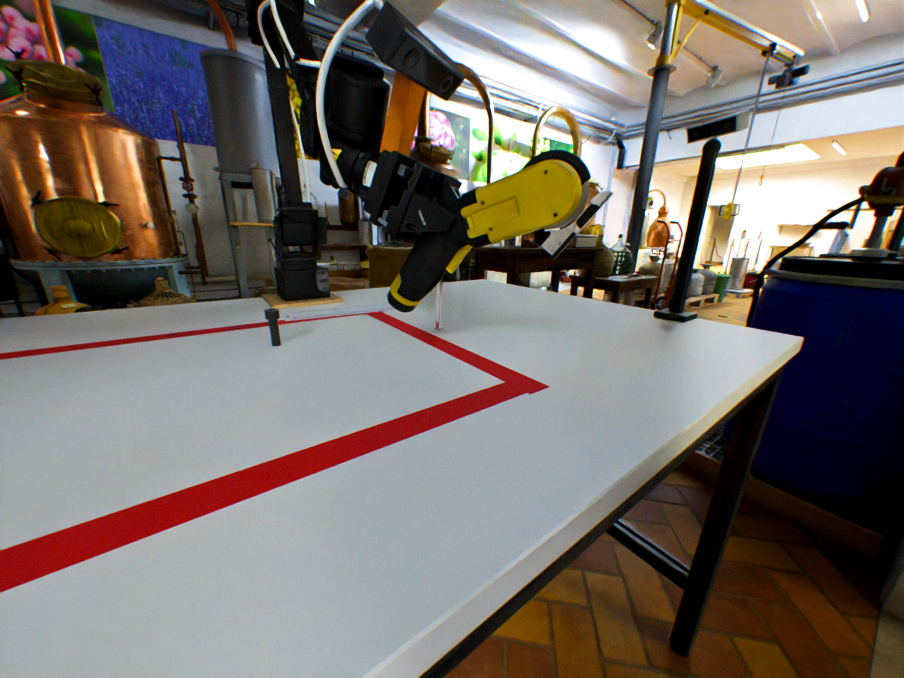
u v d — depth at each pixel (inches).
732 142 278.30
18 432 10.51
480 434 10.92
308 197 29.36
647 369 16.59
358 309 27.84
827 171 358.80
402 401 12.94
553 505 8.12
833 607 35.70
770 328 47.89
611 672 29.97
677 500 49.78
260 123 147.25
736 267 223.37
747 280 246.10
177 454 9.65
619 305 31.84
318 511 7.80
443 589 6.15
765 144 262.53
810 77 238.68
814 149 308.58
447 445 10.32
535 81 277.14
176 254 133.44
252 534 7.18
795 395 45.39
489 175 224.88
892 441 41.74
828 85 230.07
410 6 173.53
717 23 159.59
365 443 10.32
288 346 18.76
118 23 143.37
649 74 157.41
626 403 13.16
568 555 9.14
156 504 7.89
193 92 161.83
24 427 10.78
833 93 228.19
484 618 6.50
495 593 6.52
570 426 11.49
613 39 222.16
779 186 390.13
